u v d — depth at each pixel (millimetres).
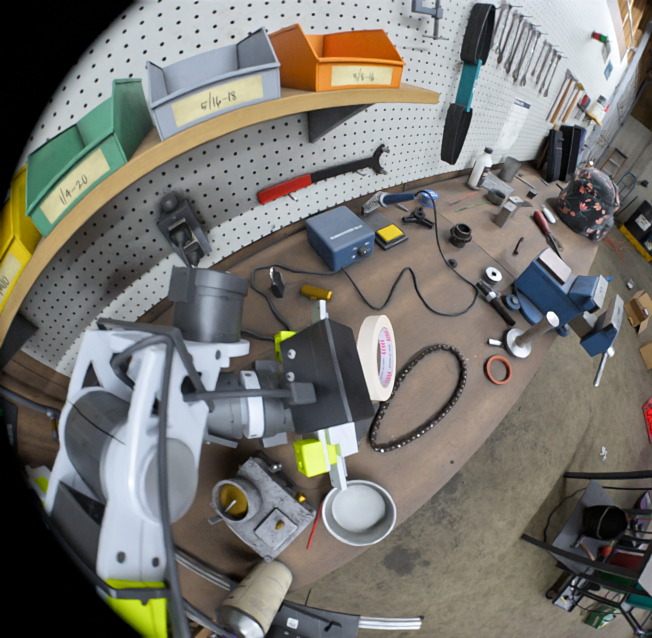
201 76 117
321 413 121
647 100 1534
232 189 318
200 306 116
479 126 606
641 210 2939
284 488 260
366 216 590
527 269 482
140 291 279
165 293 336
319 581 676
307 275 484
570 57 426
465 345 461
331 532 237
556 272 437
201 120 94
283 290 450
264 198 375
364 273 509
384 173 517
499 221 683
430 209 671
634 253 3208
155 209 222
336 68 126
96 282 179
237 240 407
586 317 435
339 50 177
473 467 1144
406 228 607
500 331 492
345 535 245
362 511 280
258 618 75
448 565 816
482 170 710
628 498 1003
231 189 316
